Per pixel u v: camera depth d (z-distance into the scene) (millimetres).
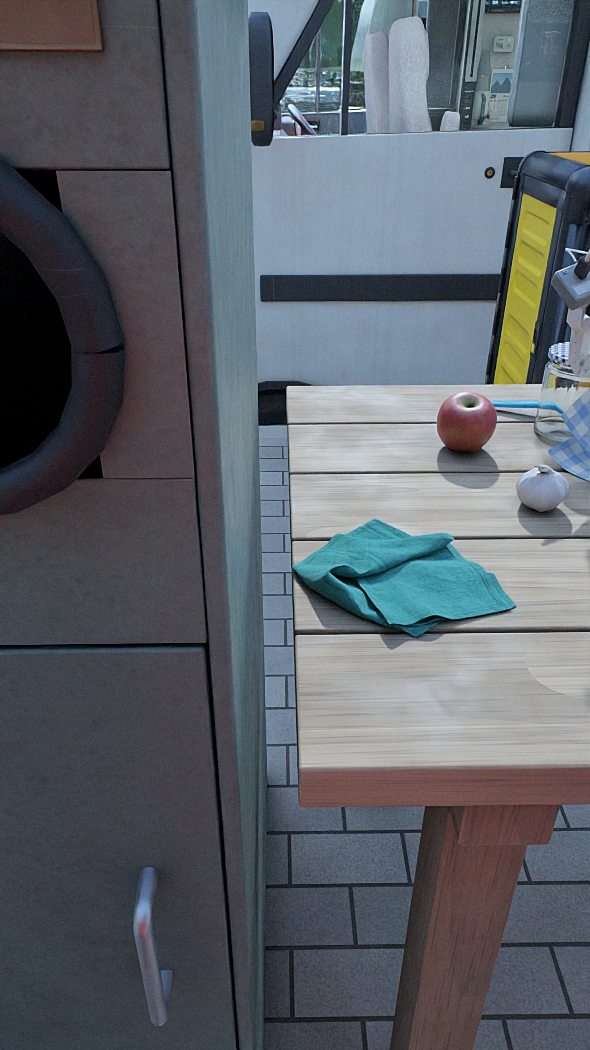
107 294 314
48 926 575
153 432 355
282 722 1516
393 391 1045
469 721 508
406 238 2743
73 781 487
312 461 854
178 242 312
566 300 663
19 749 470
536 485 735
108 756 475
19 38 269
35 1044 673
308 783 480
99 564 396
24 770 481
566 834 1293
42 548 390
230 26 472
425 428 934
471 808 523
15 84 279
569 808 1338
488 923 653
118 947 592
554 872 1231
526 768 476
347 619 604
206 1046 681
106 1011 645
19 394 981
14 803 498
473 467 840
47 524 382
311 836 1289
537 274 1692
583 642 579
